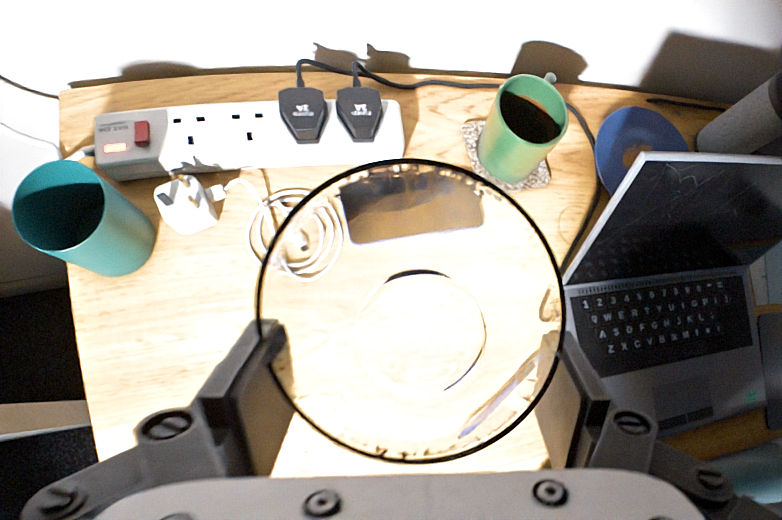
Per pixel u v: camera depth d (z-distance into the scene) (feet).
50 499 0.211
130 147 1.208
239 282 1.443
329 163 1.520
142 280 1.333
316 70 1.556
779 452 2.153
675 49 1.764
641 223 1.467
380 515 0.200
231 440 0.293
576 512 0.222
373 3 1.294
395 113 1.498
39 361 2.950
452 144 1.690
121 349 1.317
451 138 1.687
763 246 1.952
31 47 1.028
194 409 0.301
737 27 1.642
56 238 1.138
